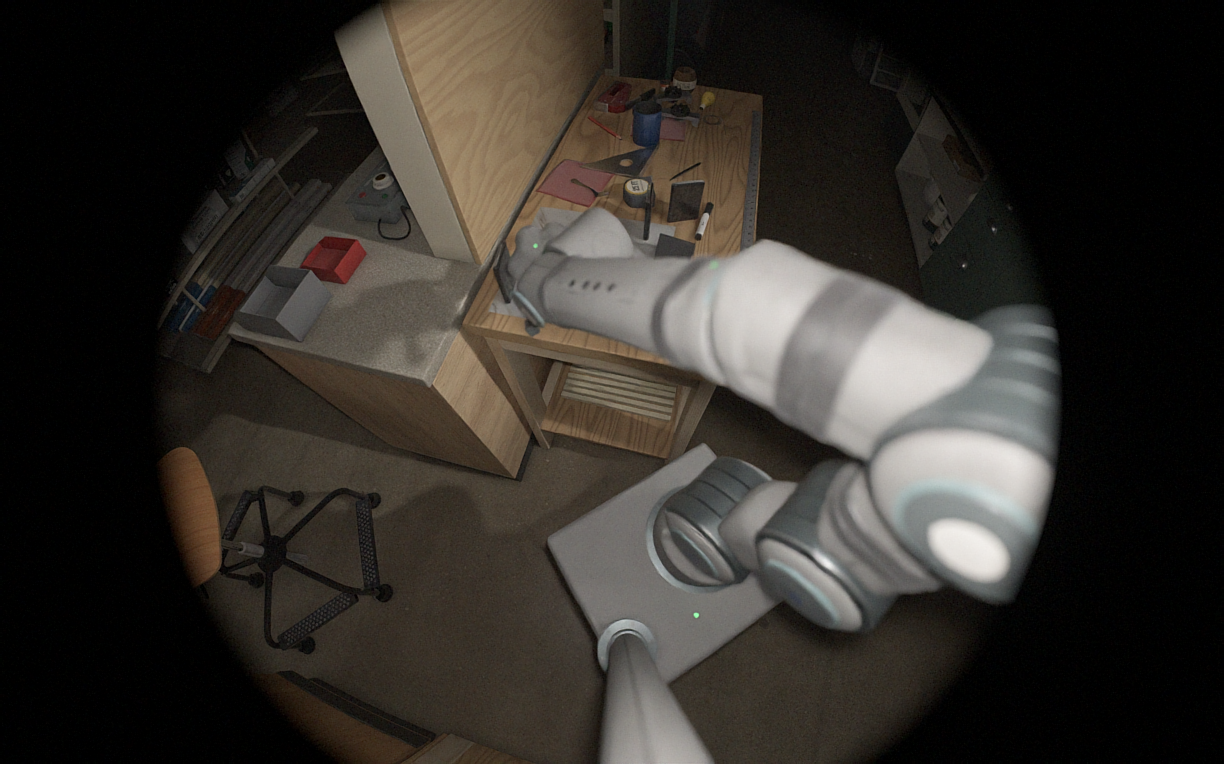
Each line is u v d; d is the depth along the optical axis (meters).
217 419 1.755
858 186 2.426
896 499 0.151
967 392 0.124
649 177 0.992
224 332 1.814
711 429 1.684
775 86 3.062
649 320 0.250
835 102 2.964
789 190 2.394
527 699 1.255
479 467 1.495
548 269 0.407
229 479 1.614
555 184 1.050
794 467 1.601
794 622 1.342
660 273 0.269
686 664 0.552
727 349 0.202
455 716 1.228
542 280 0.392
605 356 0.820
